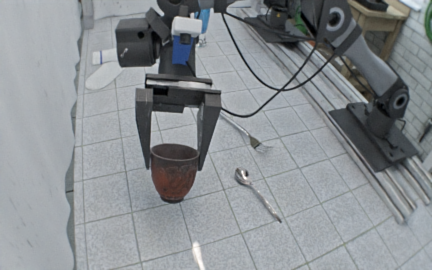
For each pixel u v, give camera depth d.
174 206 0.489
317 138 0.650
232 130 0.639
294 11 3.169
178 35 0.365
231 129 0.641
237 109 0.694
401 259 0.440
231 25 1.051
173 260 0.419
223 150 0.594
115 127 0.609
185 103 0.426
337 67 2.173
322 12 0.381
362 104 0.675
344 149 0.634
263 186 0.539
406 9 1.764
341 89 0.766
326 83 0.825
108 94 0.687
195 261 0.422
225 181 0.538
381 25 1.784
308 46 0.911
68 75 0.603
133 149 0.570
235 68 0.828
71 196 1.409
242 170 0.554
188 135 0.614
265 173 0.562
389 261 0.437
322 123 0.692
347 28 0.404
